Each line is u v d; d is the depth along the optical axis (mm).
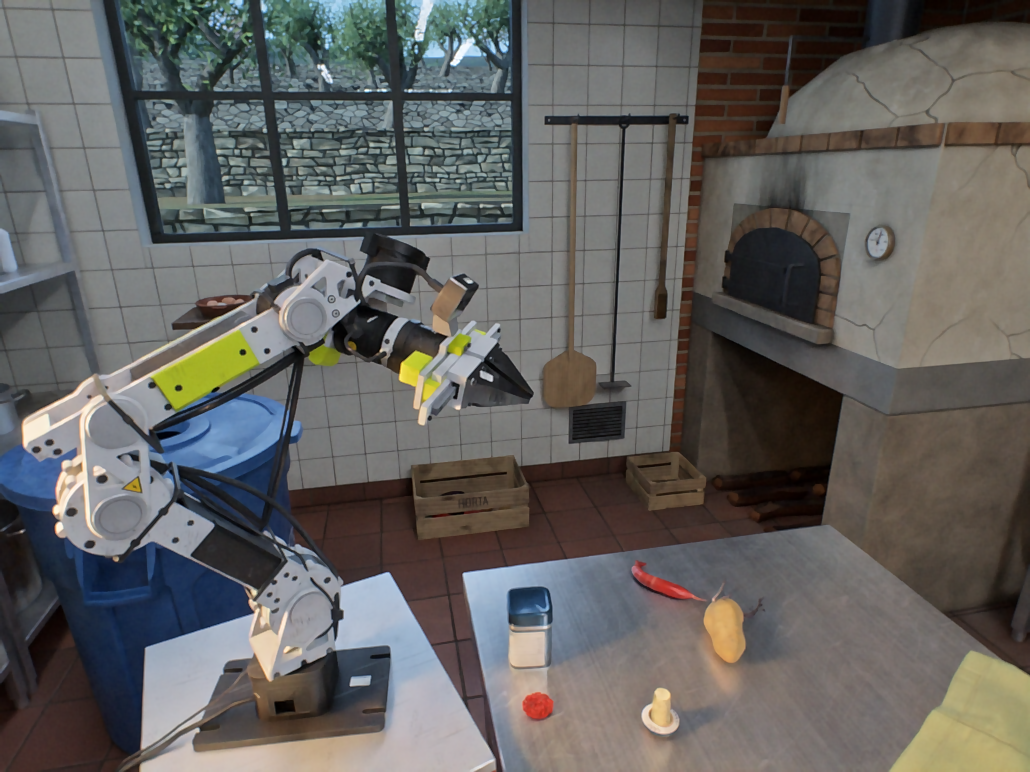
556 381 2956
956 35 1917
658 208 2862
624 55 2619
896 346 1824
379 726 702
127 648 1549
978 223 1721
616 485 3152
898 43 2033
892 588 989
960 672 821
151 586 1408
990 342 1862
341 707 726
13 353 2529
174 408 551
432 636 2148
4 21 2182
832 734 737
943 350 1838
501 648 878
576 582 1016
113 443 523
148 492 553
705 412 3031
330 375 2814
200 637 854
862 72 2047
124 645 1546
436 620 2224
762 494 2903
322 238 2725
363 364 2828
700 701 786
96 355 2502
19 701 1870
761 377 3029
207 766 667
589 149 2716
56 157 2342
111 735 1733
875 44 2126
